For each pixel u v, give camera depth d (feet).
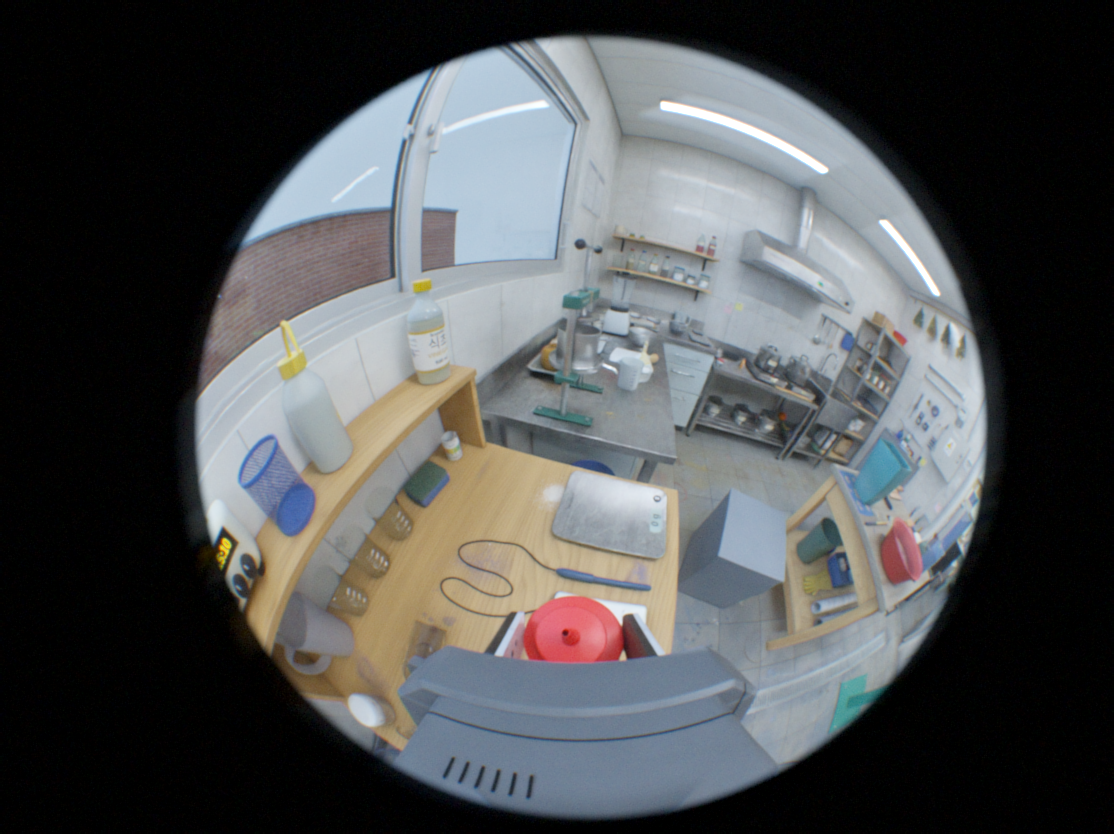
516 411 2.388
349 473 0.700
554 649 0.283
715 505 5.136
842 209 2.229
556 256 3.467
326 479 0.634
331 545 0.771
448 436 1.721
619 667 0.171
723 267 5.456
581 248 1.429
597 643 0.292
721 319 6.435
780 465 6.543
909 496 2.959
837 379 6.039
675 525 1.568
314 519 0.487
